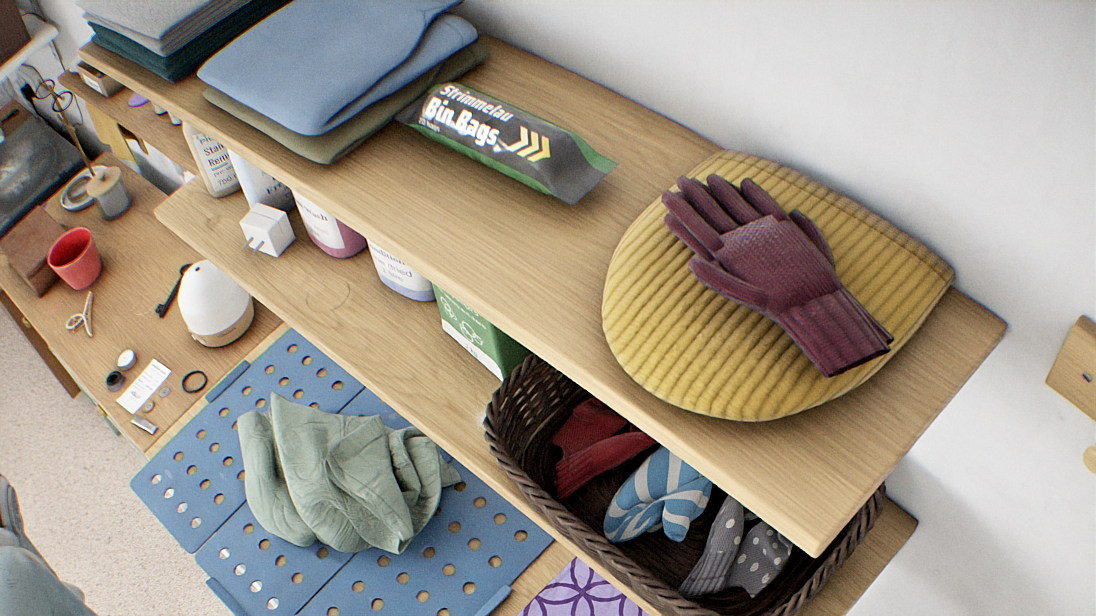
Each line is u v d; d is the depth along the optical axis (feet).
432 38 2.427
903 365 2.170
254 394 4.964
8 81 7.555
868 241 2.155
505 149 2.257
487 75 2.566
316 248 3.627
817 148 2.219
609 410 3.248
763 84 2.156
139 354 5.441
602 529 3.136
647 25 2.231
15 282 5.766
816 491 2.055
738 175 2.240
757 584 3.046
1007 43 1.595
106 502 7.987
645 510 3.078
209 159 3.544
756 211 2.083
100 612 7.606
